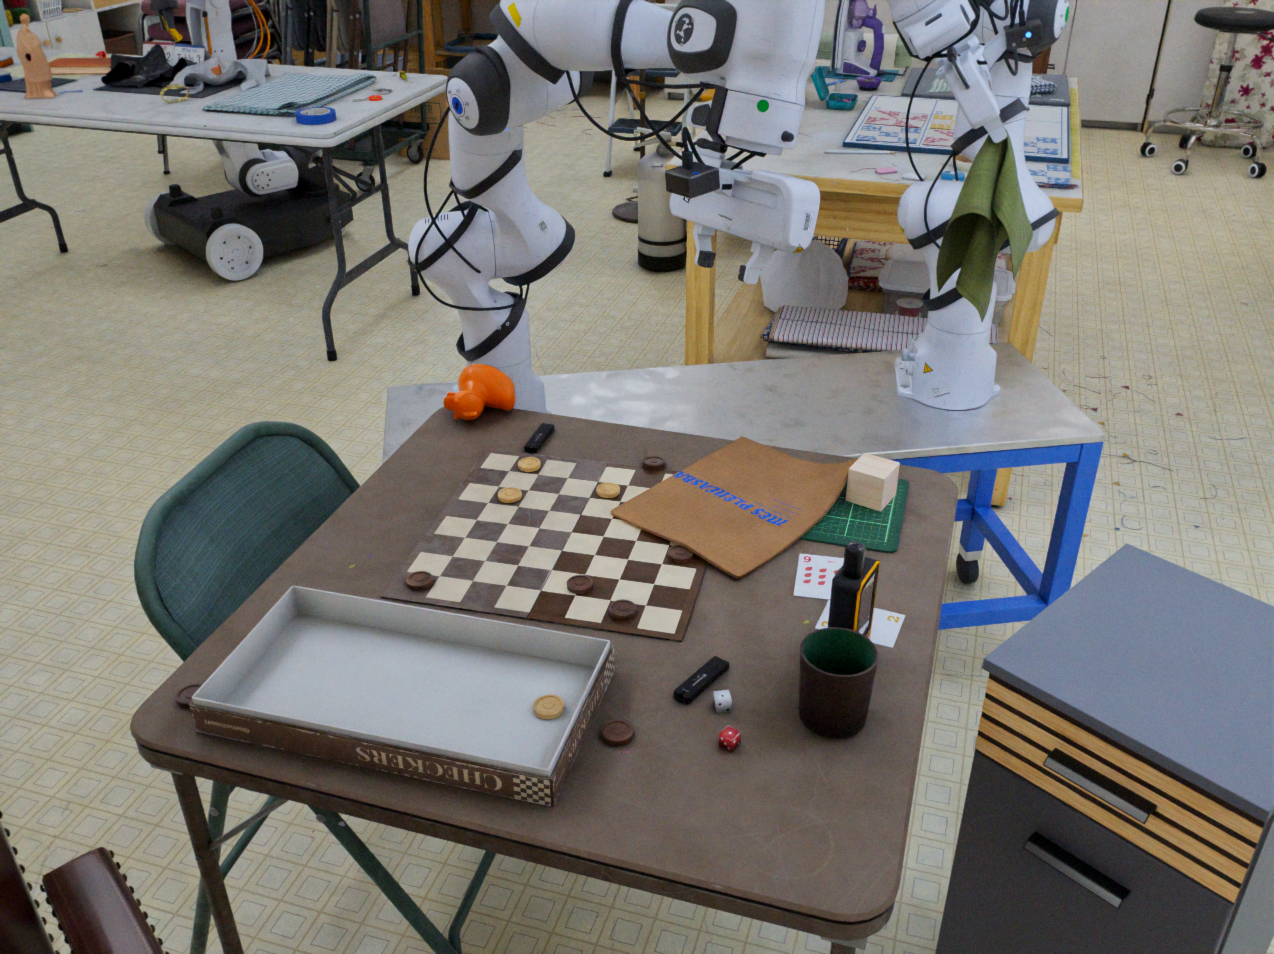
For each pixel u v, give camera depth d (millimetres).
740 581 1375
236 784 1138
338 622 1304
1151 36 5681
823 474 1557
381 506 1523
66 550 2715
